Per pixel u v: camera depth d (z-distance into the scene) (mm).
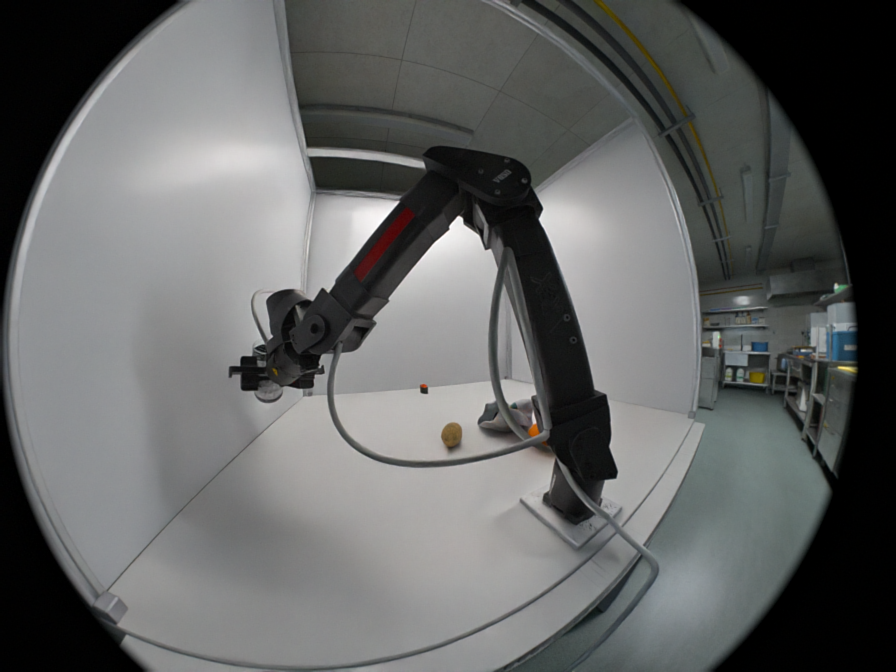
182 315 183
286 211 518
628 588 371
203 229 199
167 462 132
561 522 159
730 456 715
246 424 339
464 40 418
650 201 360
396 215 193
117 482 61
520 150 1137
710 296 2514
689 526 473
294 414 548
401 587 115
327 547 149
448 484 264
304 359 252
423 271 935
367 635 71
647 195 362
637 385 476
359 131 983
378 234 199
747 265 1314
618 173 423
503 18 282
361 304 208
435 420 526
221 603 59
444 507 218
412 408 635
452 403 679
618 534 128
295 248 653
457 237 989
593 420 148
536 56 439
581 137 885
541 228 161
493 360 147
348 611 88
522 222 165
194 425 194
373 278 202
